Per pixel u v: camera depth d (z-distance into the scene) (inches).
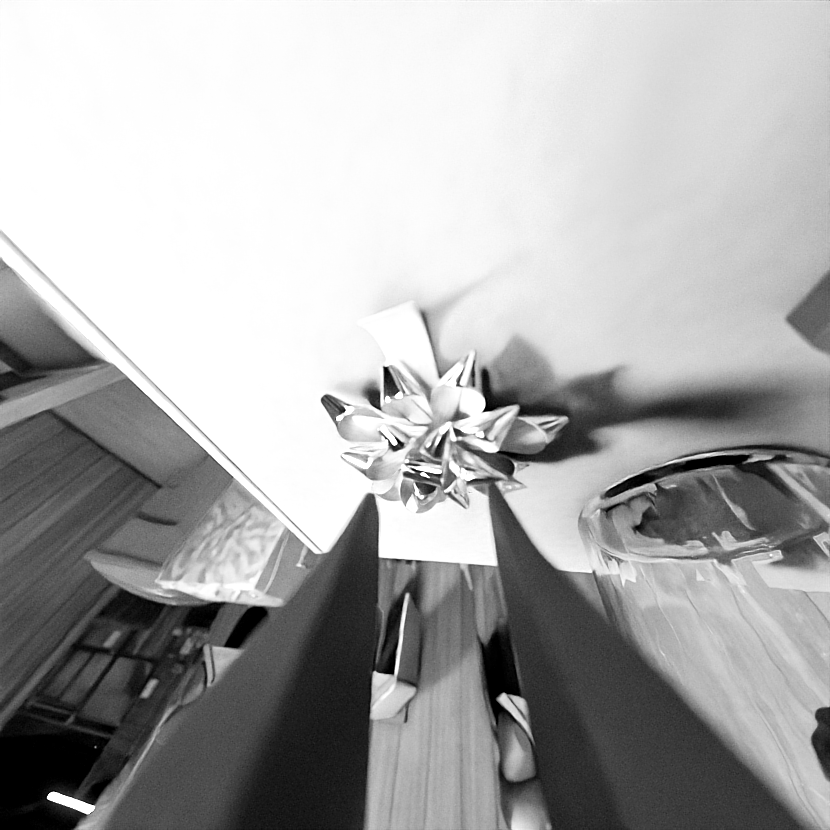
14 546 60.82
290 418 5.68
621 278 3.18
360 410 5.25
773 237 2.76
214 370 4.99
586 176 2.62
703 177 2.53
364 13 2.14
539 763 2.39
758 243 2.81
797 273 2.94
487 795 40.43
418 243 3.18
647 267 3.07
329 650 2.17
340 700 2.27
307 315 4.00
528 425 4.63
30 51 2.50
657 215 2.75
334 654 2.23
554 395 4.44
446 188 2.81
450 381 3.73
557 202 2.78
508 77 2.27
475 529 8.21
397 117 2.50
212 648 42.58
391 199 2.93
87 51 2.46
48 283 4.17
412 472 4.58
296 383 4.97
